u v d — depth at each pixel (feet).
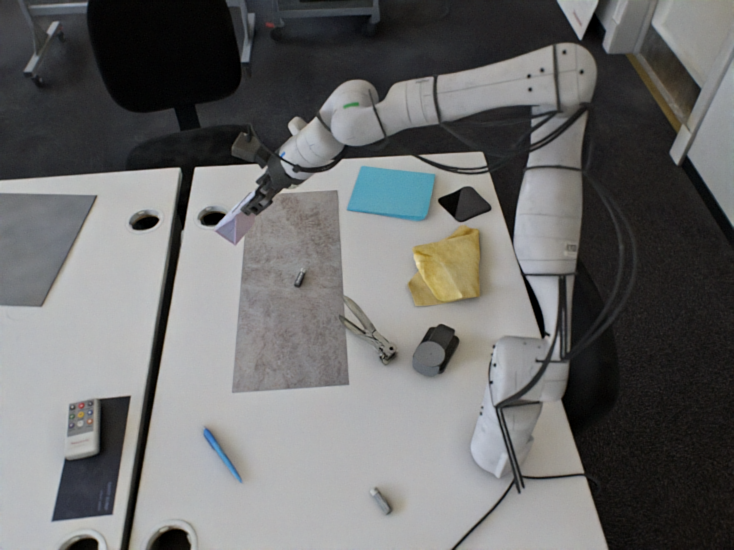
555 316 2.823
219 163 6.647
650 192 8.647
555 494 3.476
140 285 4.509
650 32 10.677
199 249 4.778
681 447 6.129
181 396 3.923
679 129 9.594
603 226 8.210
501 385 2.848
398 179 5.262
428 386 3.950
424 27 11.864
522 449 3.372
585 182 8.804
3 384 3.966
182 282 4.557
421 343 4.030
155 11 6.166
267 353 4.128
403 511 3.425
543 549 3.281
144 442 3.951
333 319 4.310
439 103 2.913
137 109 6.723
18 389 3.940
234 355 4.125
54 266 4.629
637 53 11.109
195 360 4.102
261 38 11.659
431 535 3.337
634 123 9.730
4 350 4.141
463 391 3.923
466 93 2.854
